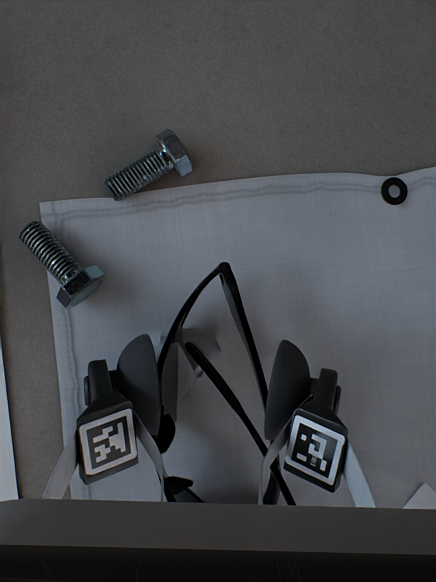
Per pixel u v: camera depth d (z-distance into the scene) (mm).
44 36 236
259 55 254
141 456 231
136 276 236
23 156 230
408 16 270
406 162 264
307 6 260
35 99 233
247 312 244
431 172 265
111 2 242
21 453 224
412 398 258
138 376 189
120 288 234
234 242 244
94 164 235
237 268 244
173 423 222
